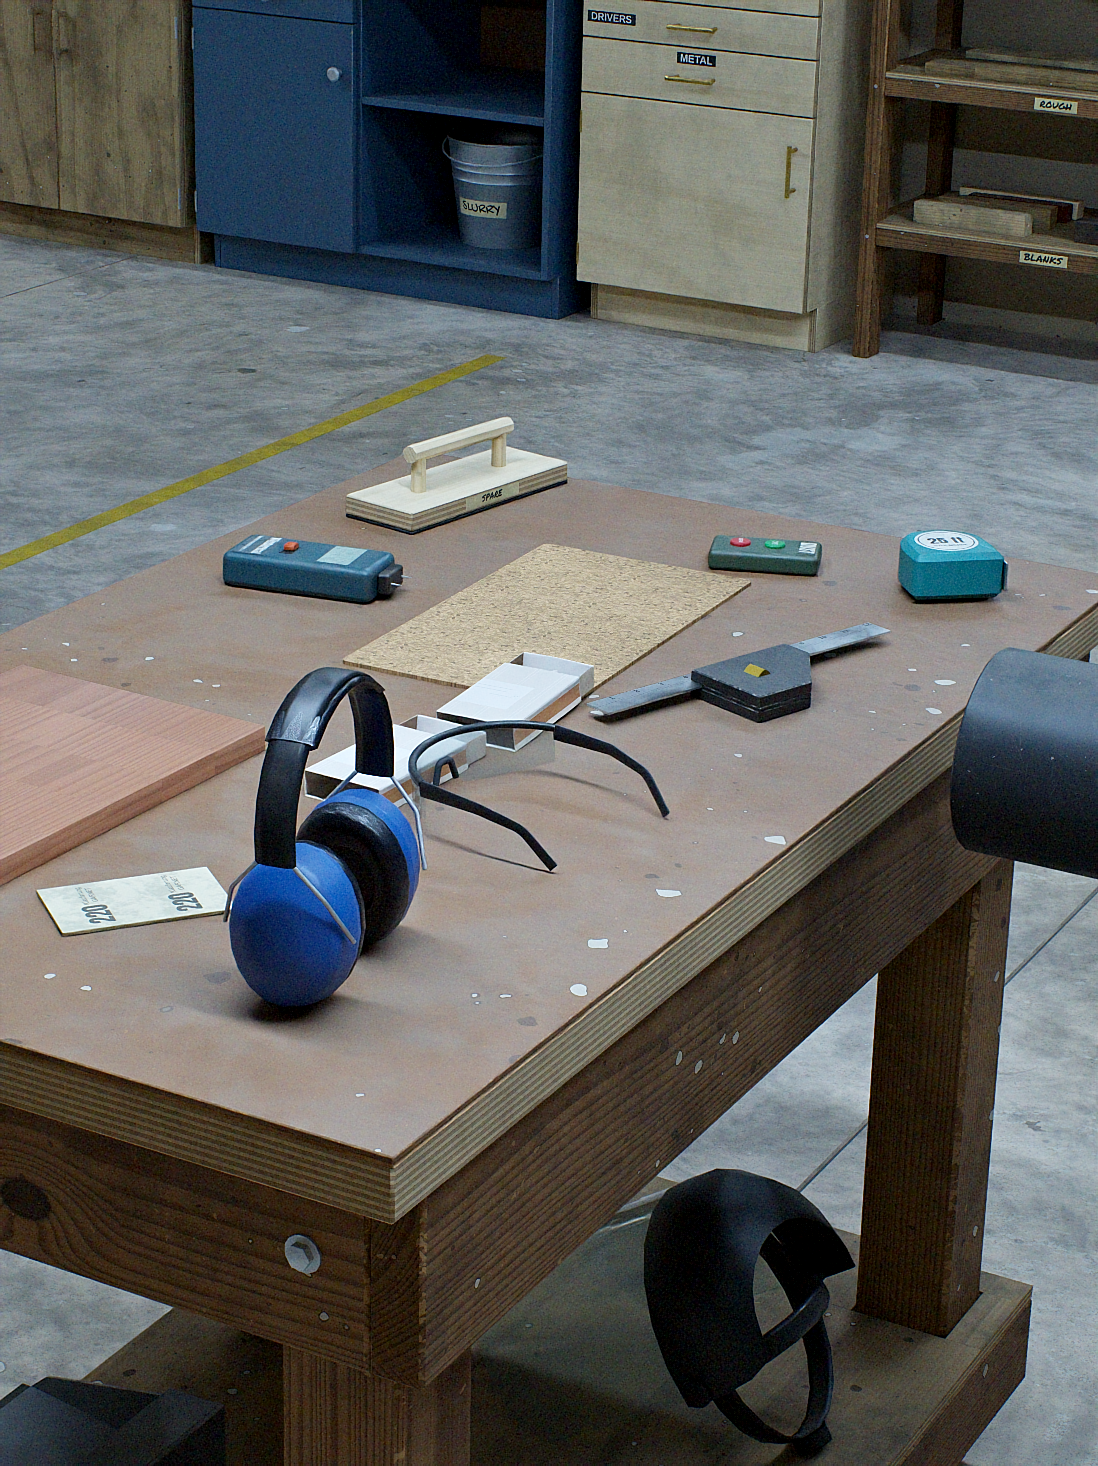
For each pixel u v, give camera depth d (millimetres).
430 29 7323
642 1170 2068
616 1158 2027
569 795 2230
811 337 6880
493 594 2627
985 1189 2864
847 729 2363
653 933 2017
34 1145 1942
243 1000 1913
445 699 2403
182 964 1958
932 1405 2737
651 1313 2582
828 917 2276
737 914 2099
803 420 6373
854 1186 3457
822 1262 2742
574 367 6725
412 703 2394
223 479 5897
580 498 2899
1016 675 2210
